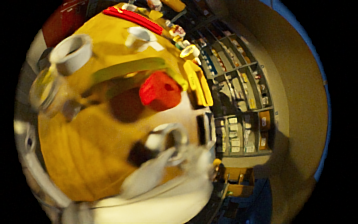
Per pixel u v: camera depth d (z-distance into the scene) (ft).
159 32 0.877
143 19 0.581
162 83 0.524
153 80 0.463
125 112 0.502
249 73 2.870
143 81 0.618
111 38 0.372
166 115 0.773
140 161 0.507
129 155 0.462
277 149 1.834
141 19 0.547
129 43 0.415
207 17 2.480
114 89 0.435
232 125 4.270
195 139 1.078
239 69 3.230
